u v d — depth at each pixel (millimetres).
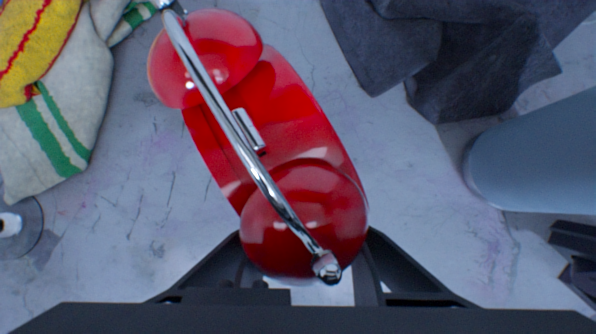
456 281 256
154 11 300
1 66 257
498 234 259
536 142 177
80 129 272
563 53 277
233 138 57
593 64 274
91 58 273
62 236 278
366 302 89
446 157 270
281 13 297
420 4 257
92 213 279
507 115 272
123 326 51
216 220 273
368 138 276
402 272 101
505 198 221
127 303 54
